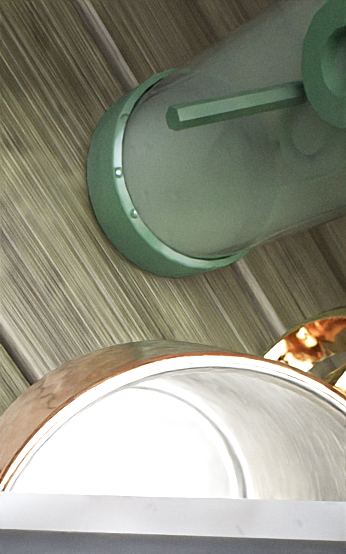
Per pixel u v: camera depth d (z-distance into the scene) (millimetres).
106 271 350
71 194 344
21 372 350
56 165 341
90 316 348
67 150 343
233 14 374
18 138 335
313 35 228
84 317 347
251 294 385
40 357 339
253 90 238
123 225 333
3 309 333
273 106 240
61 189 342
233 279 375
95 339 349
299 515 136
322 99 232
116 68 356
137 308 356
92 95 347
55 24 340
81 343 346
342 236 399
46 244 340
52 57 340
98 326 349
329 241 396
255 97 235
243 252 347
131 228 331
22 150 335
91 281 348
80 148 345
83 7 348
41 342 340
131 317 355
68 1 343
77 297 345
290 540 102
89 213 347
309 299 392
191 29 365
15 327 335
